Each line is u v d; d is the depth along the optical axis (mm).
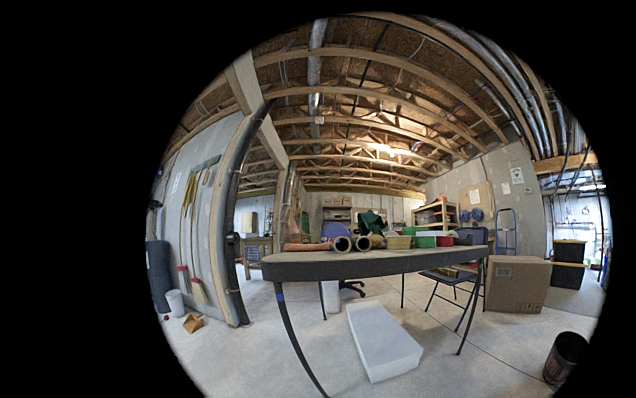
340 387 358
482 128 1205
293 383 300
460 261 387
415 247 442
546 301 526
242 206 2834
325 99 949
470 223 2177
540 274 536
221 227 527
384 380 424
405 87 825
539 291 518
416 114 1320
